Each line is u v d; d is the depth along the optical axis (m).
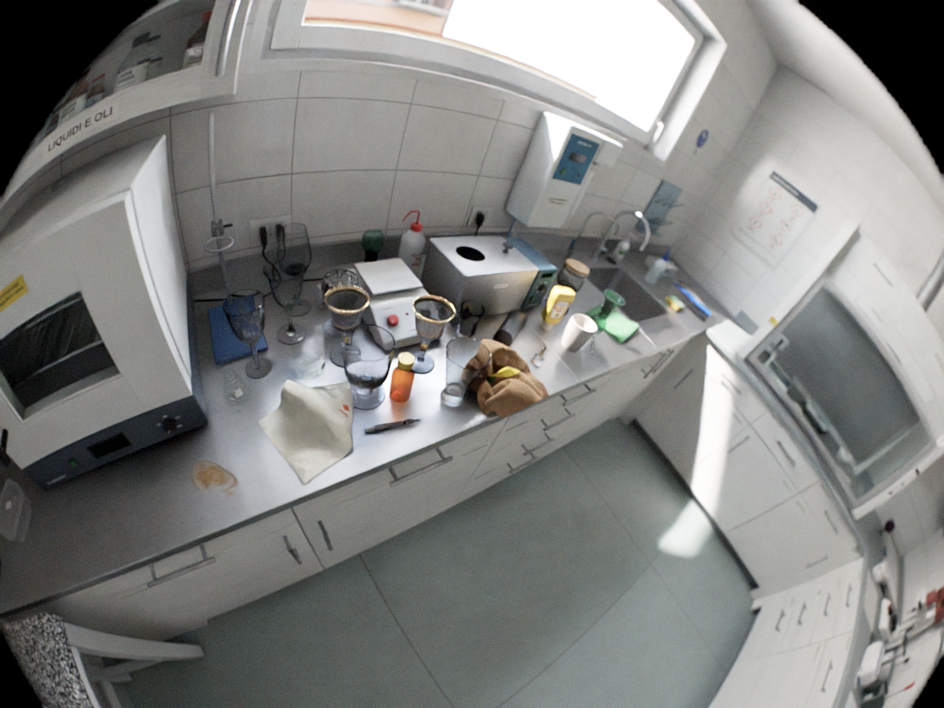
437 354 0.865
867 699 0.447
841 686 0.551
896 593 0.887
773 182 1.395
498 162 0.986
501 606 1.377
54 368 0.347
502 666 1.219
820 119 0.891
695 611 1.586
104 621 0.481
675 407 1.947
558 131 0.864
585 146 0.914
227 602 0.874
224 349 0.666
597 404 1.540
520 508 1.693
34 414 0.253
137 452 0.482
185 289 0.595
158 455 0.498
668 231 1.981
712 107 1.118
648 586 1.615
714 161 1.539
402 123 0.723
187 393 0.476
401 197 0.923
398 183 0.877
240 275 0.792
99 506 0.394
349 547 1.113
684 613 1.564
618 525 1.797
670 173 1.463
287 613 1.105
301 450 0.607
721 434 1.740
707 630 1.526
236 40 0.205
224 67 0.217
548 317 1.029
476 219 1.137
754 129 1.309
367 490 0.800
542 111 0.872
